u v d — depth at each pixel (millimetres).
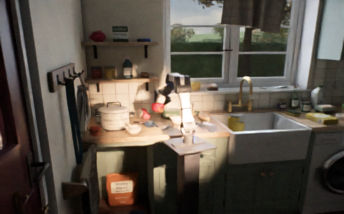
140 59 2263
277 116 2384
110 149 2407
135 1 2131
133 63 2263
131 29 2185
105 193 2521
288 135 1958
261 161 1987
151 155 2021
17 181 805
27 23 880
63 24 1381
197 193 1722
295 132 1960
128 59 2138
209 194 2047
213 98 2455
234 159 1945
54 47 1166
